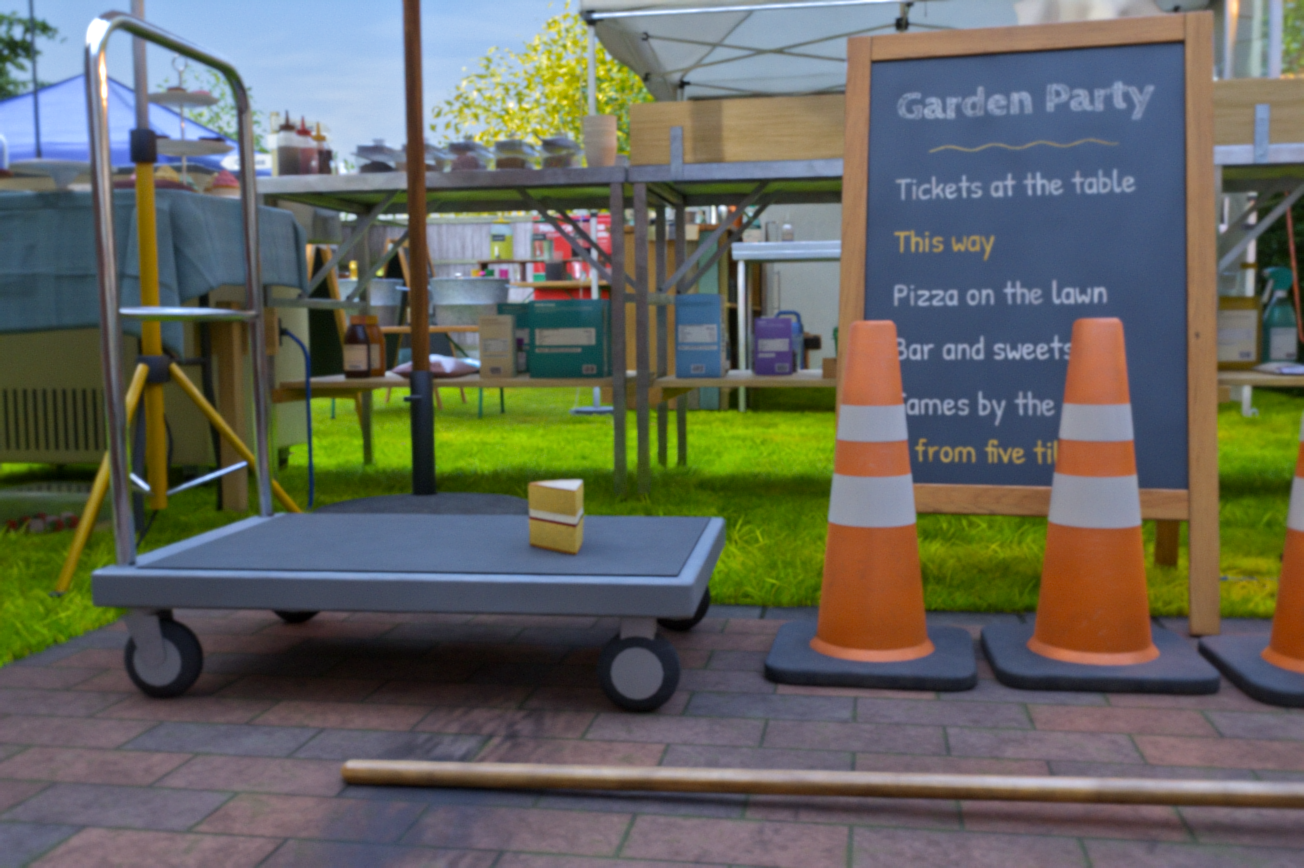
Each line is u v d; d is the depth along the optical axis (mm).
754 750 1356
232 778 1289
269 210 2928
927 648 1665
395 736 1416
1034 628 1790
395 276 6886
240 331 3033
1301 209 7269
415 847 1113
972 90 2018
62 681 1652
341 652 1784
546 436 5034
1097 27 1975
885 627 1633
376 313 6161
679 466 3835
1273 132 2857
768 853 1093
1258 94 2856
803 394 7626
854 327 1658
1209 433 1845
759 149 3049
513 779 1233
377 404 7202
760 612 2016
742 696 1553
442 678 1647
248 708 1526
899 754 1339
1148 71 1950
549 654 1761
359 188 3223
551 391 8535
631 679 1479
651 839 1125
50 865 1084
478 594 1472
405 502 2784
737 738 1396
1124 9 5511
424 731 1432
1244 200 5828
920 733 1406
